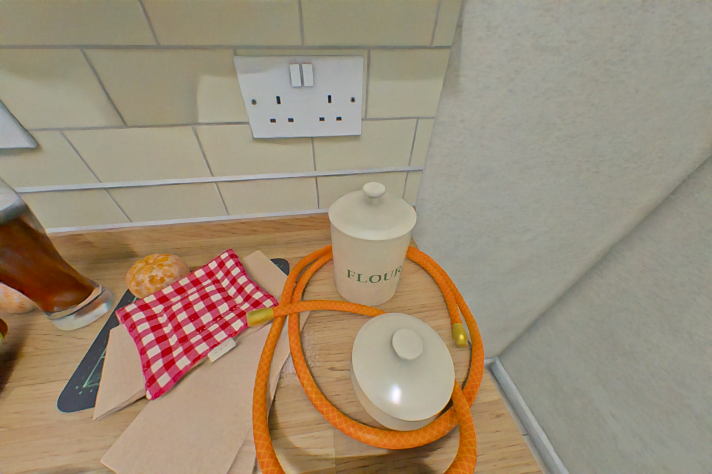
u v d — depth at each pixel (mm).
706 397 469
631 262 566
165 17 221
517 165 395
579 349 703
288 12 230
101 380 233
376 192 240
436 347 201
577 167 415
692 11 283
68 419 220
